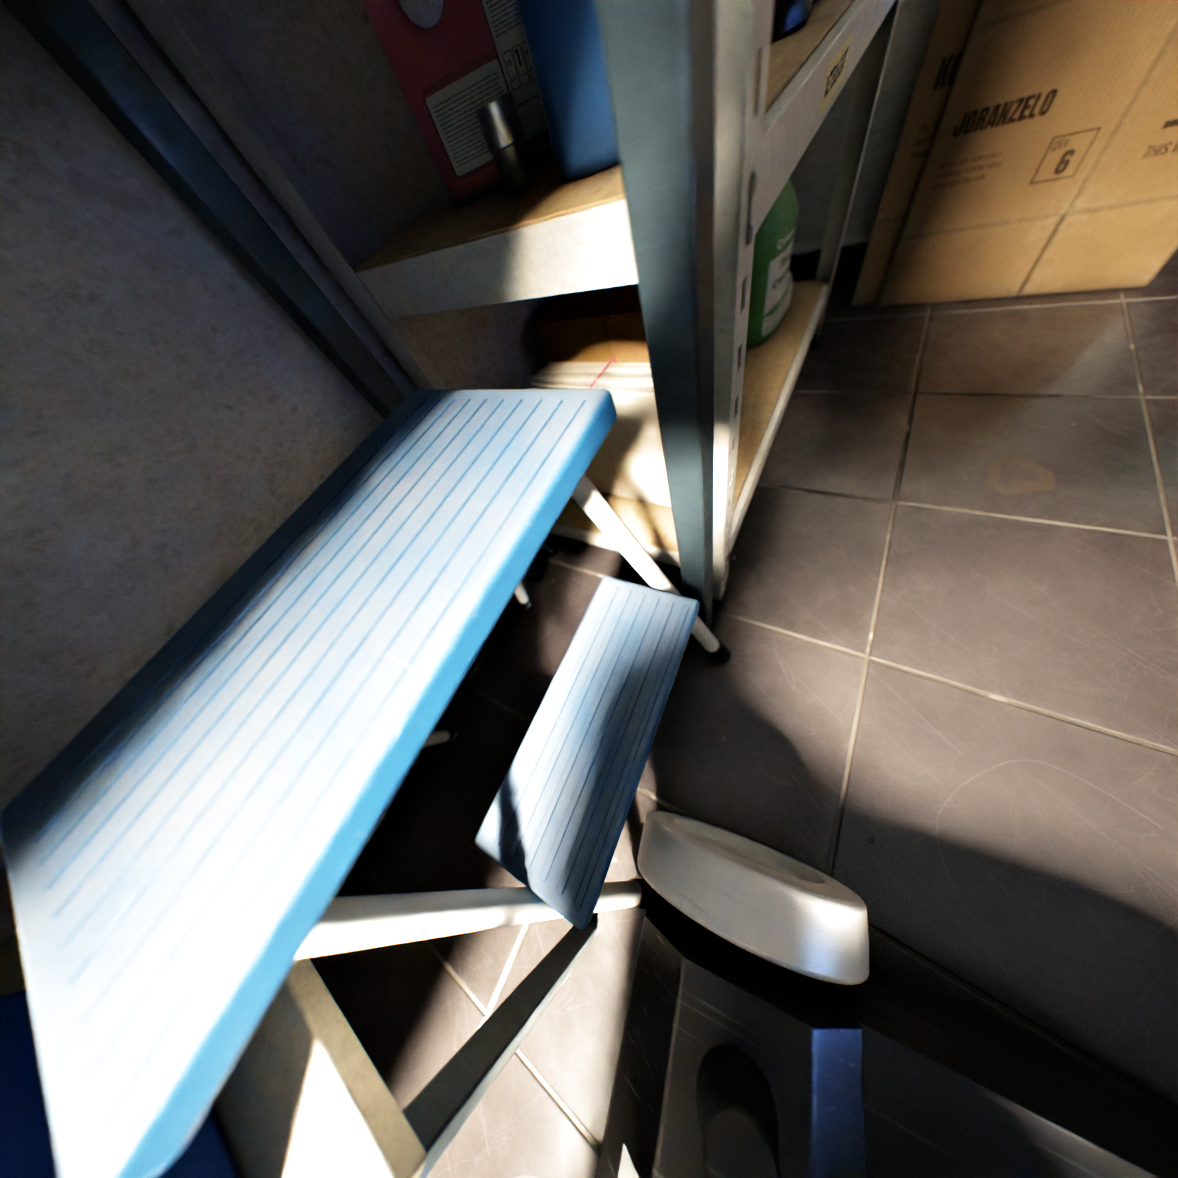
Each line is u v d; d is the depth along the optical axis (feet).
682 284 0.505
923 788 1.295
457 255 0.866
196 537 1.032
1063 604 1.458
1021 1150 0.623
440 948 1.464
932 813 1.255
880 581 1.715
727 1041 0.692
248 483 1.097
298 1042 0.605
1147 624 1.350
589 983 1.283
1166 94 1.736
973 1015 1.020
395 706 0.440
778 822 1.363
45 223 0.725
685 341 0.572
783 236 1.846
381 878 1.670
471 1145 1.166
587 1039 1.213
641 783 1.563
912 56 2.071
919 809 1.270
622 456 1.614
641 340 1.530
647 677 1.085
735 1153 0.557
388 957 1.500
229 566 1.111
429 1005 1.380
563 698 1.122
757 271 1.929
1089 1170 0.597
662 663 1.094
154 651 1.021
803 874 1.113
